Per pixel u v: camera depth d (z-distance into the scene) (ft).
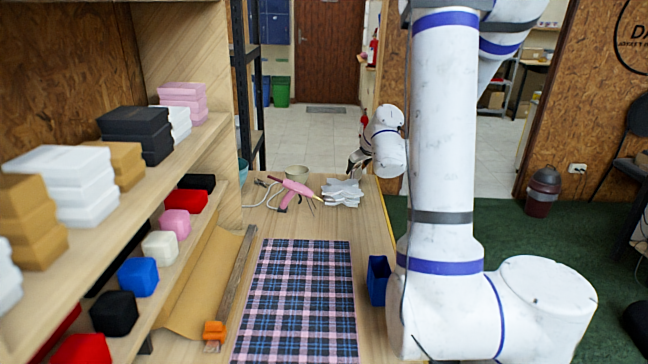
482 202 10.808
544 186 9.599
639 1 8.684
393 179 10.830
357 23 18.851
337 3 18.451
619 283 7.816
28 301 1.225
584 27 8.941
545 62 17.593
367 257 3.555
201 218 2.991
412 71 2.232
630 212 8.017
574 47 9.145
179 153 2.407
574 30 8.973
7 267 1.179
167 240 2.426
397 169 3.758
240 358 2.516
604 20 8.869
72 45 2.336
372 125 3.988
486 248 8.740
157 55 3.116
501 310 2.096
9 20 1.877
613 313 7.034
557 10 18.138
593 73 9.418
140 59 3.133
